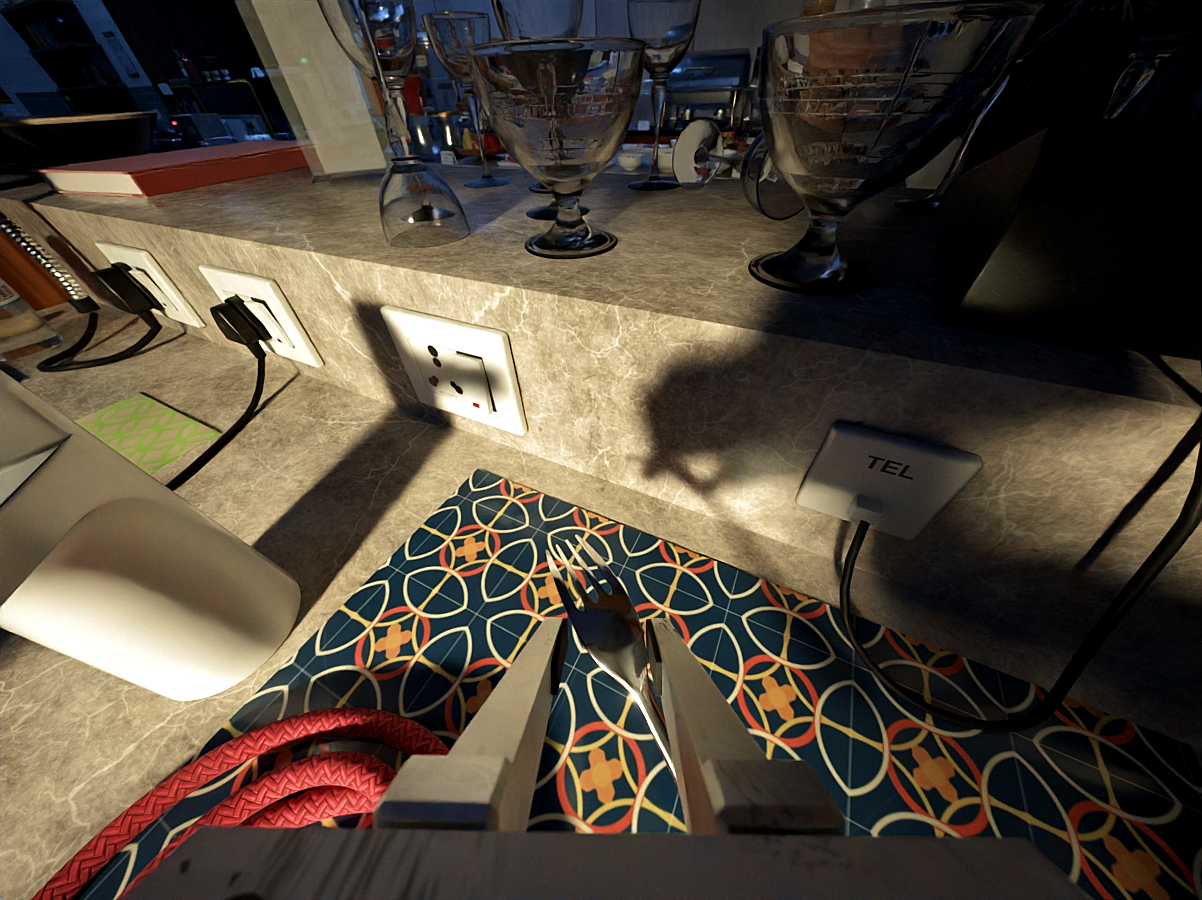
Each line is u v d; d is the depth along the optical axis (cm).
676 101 314.8
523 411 29.2
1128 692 19.1
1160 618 17.8
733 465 23.6
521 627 22.2
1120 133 12.8
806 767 6.5
